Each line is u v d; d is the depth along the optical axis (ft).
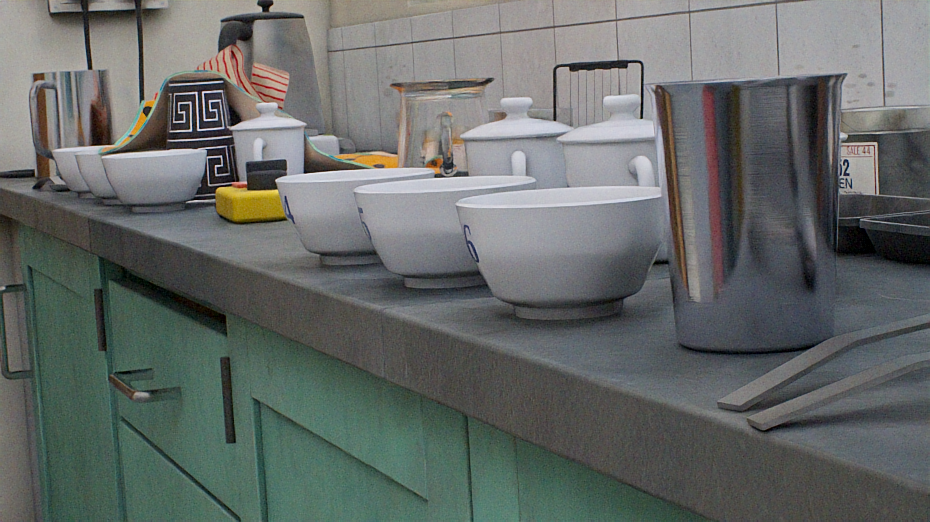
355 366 2.793
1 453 8.260
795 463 1.577
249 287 3.380
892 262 2.859
